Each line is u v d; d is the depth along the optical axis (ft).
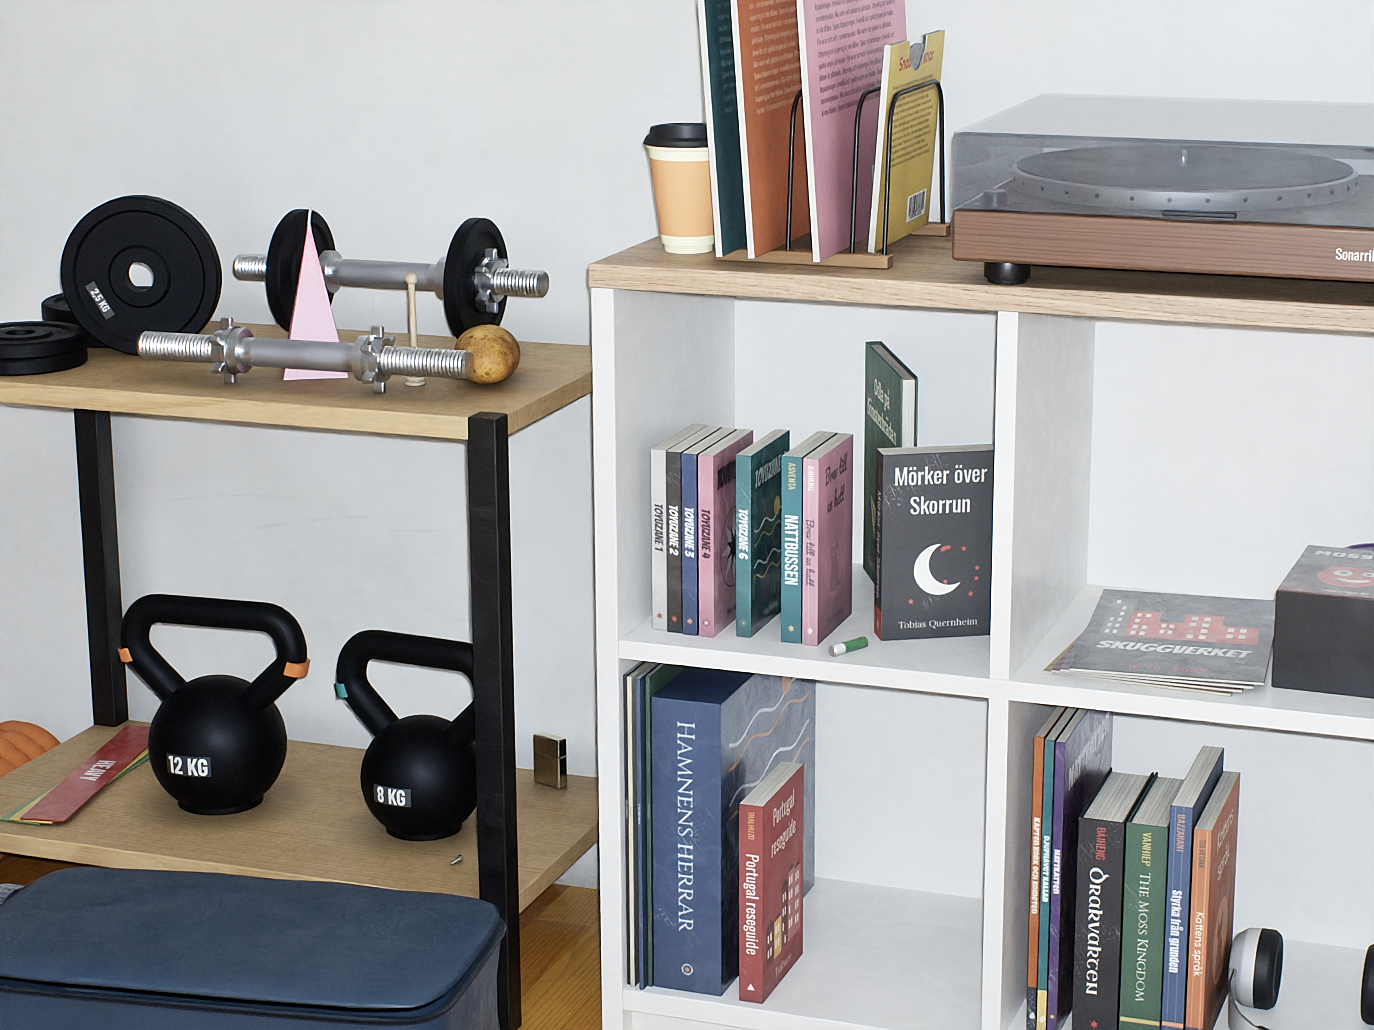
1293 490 8.557
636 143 9.190
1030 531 7.995
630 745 8.378
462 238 8.880
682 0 9.013
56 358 8.905
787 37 8.078
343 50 9.487
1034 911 8.146
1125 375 8.657
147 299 9.120
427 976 7.243
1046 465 8.130
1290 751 8.763
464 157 9.423
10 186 10.092
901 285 7.679
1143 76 8.546
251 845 9.086
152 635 10.349
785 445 8.474
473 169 9.422
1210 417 8.594
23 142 10.027
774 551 8.456
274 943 7.443
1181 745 8.886
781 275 7.798
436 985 7.192
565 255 9.379
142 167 9.877
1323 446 8.491
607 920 8.529
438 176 9.475
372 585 9.960
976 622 8.300
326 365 8.565
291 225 9.115
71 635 10.479
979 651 8.161
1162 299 7.430
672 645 8.237
